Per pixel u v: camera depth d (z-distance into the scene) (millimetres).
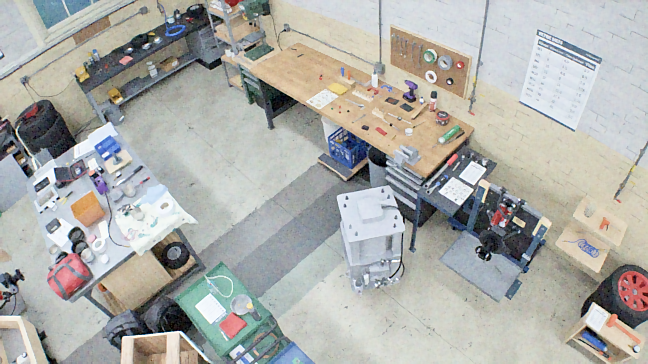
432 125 3460
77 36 4780
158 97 5783
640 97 2051
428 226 3825
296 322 3300
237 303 2617
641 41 1858
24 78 4457
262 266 3701
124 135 5255
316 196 4208
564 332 2920
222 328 2478
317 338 3187
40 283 3702
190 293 2695
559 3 2152
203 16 5657
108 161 3559
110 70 4915
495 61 2831
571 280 3231
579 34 2169
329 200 4157
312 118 5061
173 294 3561
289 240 3871
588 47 2170
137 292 3262
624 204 2559
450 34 3001
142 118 5470
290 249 3801
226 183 4452
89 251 2856
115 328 2810
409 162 3173
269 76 4206
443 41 3098
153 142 5074
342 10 3760
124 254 2860
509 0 2425
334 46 4204
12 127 4625
